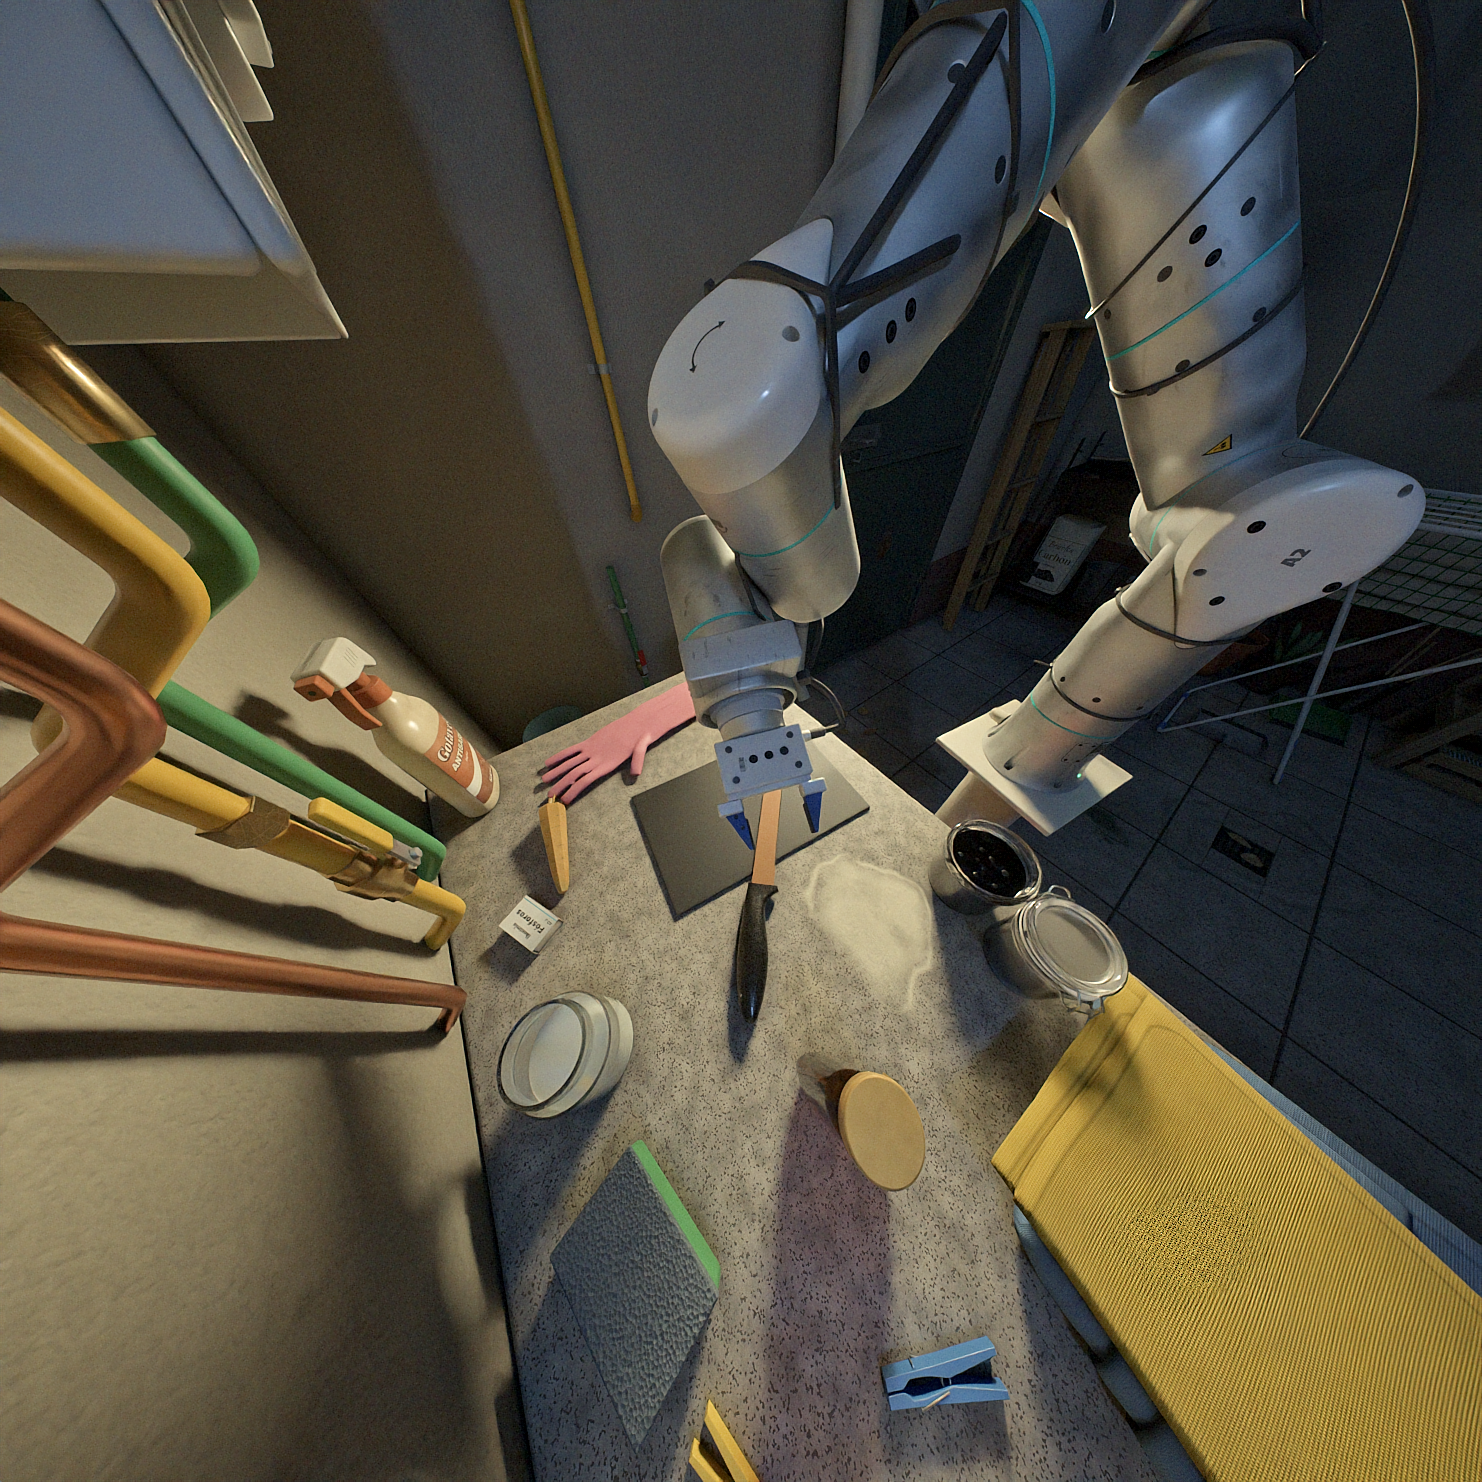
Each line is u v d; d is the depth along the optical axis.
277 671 0.368
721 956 0.365
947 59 0.158
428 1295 0.203
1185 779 1.493
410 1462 0.164
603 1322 0.211
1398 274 1.255
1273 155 0.236
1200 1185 0.232
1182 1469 0.182
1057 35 0.158
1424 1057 0.917
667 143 0.607
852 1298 0.234
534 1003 0.342
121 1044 0.153
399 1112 0.243
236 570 0.198
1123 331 0.309
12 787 0.102
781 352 0.160
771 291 0.165
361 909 0.304
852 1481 0.196
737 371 0.167
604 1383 0.198
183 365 0.480
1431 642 1.511
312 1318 0.160
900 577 1.914
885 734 1.700
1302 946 1.086
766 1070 0.307
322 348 0.532
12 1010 0.135
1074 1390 0.212
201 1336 0.134
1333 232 1.303
